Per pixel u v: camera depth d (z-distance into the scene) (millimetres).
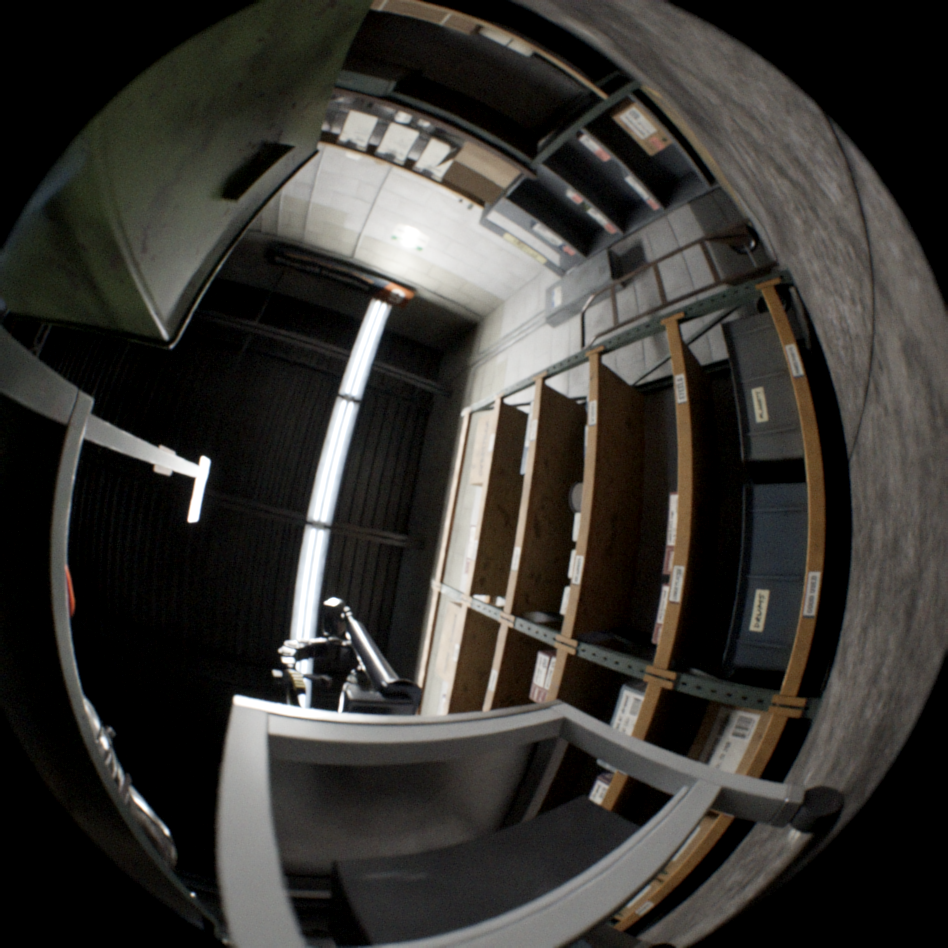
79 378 1795
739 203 680
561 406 1660
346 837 204
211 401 2924
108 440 240
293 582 3304
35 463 103
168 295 238
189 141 94
